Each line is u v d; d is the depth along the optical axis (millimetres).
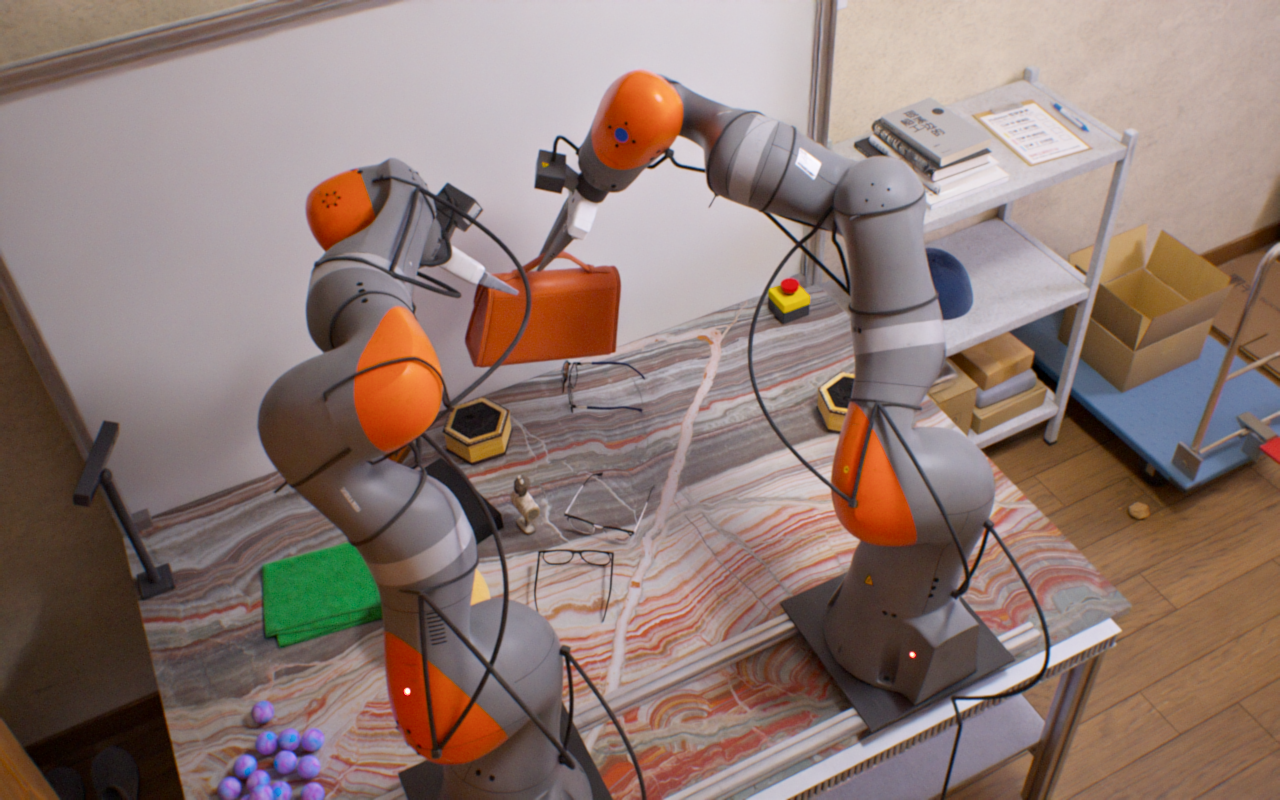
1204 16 3172
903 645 1960
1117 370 3327
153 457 2330
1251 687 2840
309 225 1709
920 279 1774
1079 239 3513
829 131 2801
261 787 1917
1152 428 3242
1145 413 3283
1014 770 2720
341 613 2210
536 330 2186
